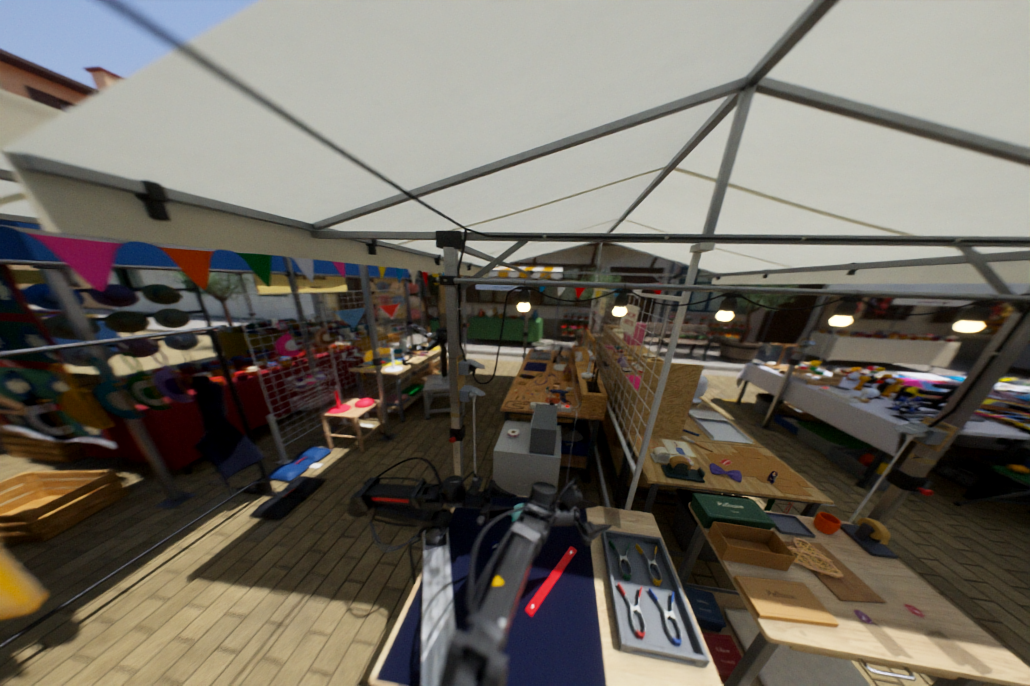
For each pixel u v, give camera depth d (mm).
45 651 1009
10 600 833
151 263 1467
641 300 6558
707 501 1006
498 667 358
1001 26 458
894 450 1812
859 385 2399
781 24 529
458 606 740
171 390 1232
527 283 876
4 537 1380
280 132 524
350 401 2358
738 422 2938
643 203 1676
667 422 1517
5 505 1558
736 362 4977
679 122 823
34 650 1010
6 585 817
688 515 1422
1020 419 1861
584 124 722
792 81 655
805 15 505
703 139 948
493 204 1159
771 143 872
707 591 1160
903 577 818
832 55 575
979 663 631
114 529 1493
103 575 1266
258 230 809
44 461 2001
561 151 839
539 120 663
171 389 1229
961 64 525
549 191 1151
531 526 578
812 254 1674
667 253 2782
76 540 1425
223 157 556
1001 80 531
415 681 599
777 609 711
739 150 948
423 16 376
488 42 434
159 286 3291
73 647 1022
